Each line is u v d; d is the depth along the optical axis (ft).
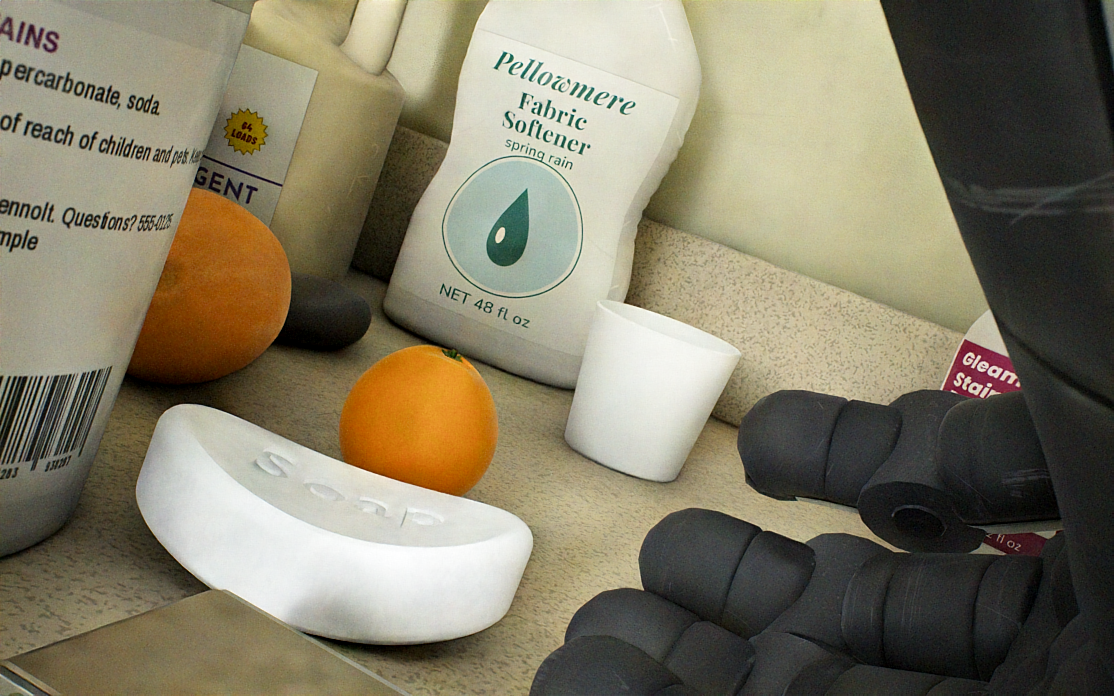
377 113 2.128
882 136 2.235
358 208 2.186
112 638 0.614
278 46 2.006
